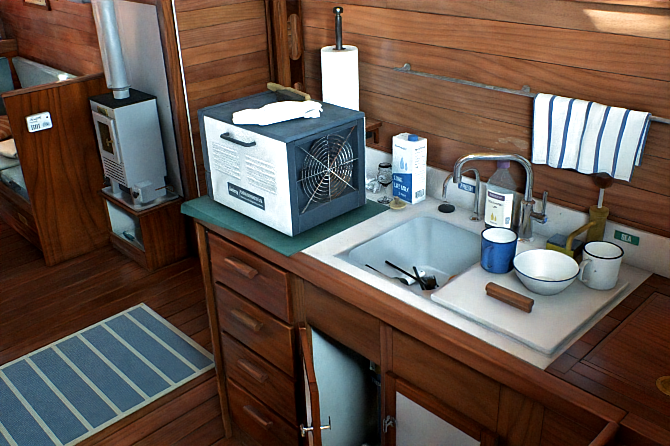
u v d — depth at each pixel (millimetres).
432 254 2004
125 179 3497
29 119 3392
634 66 1517
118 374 2857
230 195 2003
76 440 2512
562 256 1581
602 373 1306
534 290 1524
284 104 1843
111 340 3082
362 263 1842
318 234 1877
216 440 2495
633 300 1531
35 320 3259
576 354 1361
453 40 1851
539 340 1380
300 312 1873
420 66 1967
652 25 1460
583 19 1567
